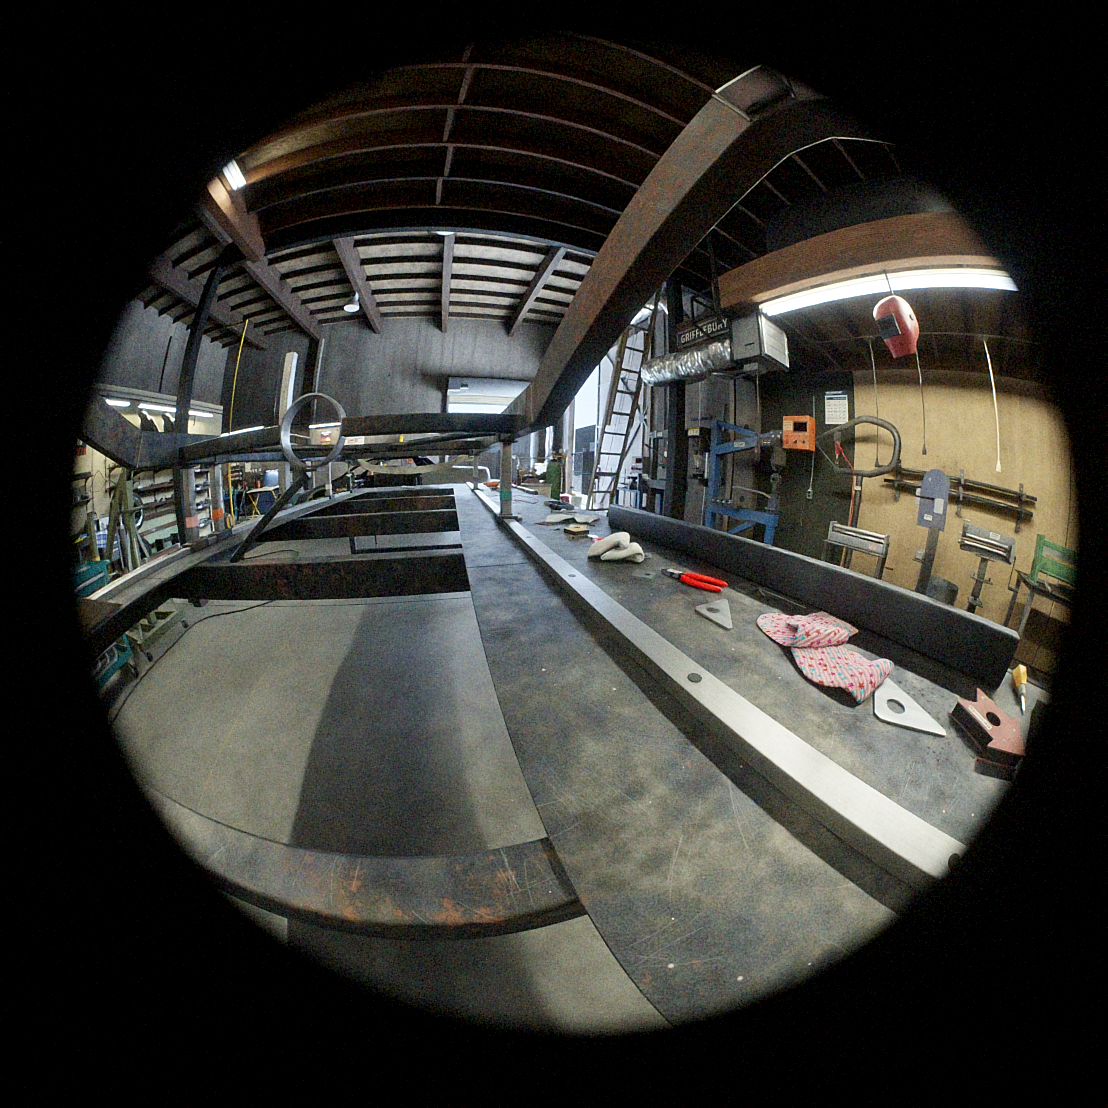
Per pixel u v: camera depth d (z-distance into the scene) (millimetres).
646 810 139
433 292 6417
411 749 1014
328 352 7067
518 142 947
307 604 2093
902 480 1844
